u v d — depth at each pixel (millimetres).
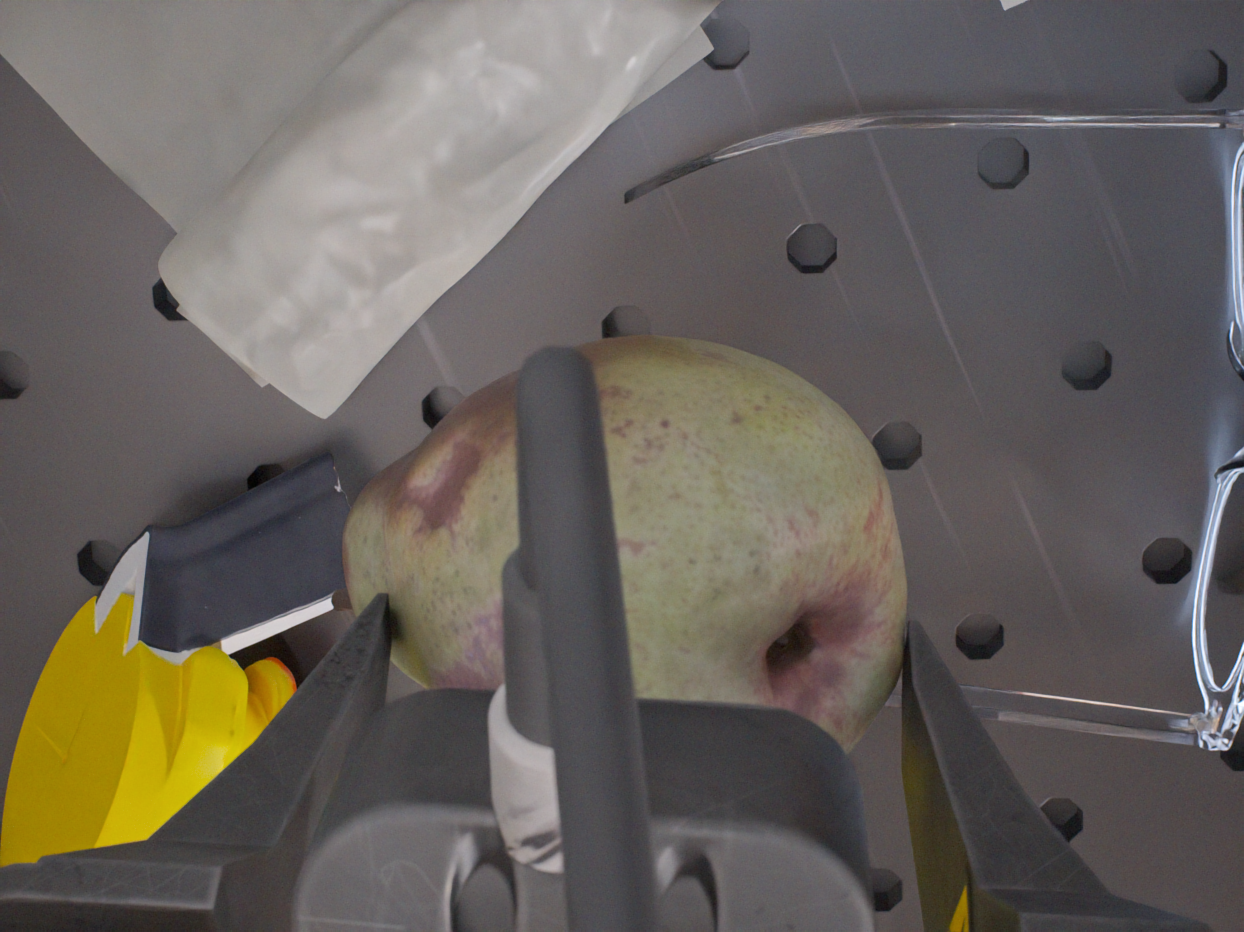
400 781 189
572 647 140
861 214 571
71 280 591
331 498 576
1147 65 557
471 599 320
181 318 594
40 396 599
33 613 614
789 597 311
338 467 598
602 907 130
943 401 581
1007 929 275
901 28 559
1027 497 585
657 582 307
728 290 578
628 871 131
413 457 339
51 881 271
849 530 318
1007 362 577
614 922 130
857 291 576
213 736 540
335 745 315
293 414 595
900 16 558
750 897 185
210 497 602
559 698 138
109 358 595
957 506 587
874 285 575
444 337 587
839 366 581
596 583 142
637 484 308
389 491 344
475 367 588
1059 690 597
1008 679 597
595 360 325
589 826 133
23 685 619
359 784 192
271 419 596
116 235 587
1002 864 293
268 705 576
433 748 195
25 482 605
